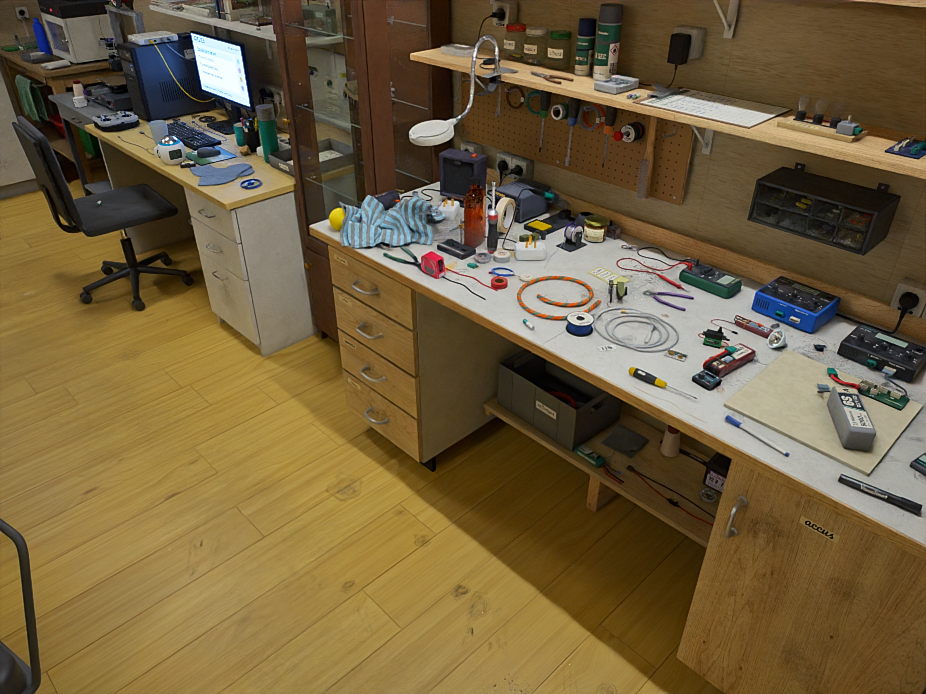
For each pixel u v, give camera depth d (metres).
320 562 2.232
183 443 2.706
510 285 1.979
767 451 1.403
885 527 1.243
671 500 2.169
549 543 2.293
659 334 1.757
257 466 2.598
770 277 1.958
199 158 3.184
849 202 1.623
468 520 2.377
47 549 2.279
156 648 1.985
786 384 1.574
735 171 1.940
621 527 2.348
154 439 2.726
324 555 2.255
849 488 1.318
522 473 2.563
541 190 2.210
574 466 2.593
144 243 4.069
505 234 2.263
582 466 2.324
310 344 3.278
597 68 1.995
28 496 2.476
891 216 1.668
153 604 2.105
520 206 2.294
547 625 2.041
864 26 1.589
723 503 1.530
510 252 2.154
